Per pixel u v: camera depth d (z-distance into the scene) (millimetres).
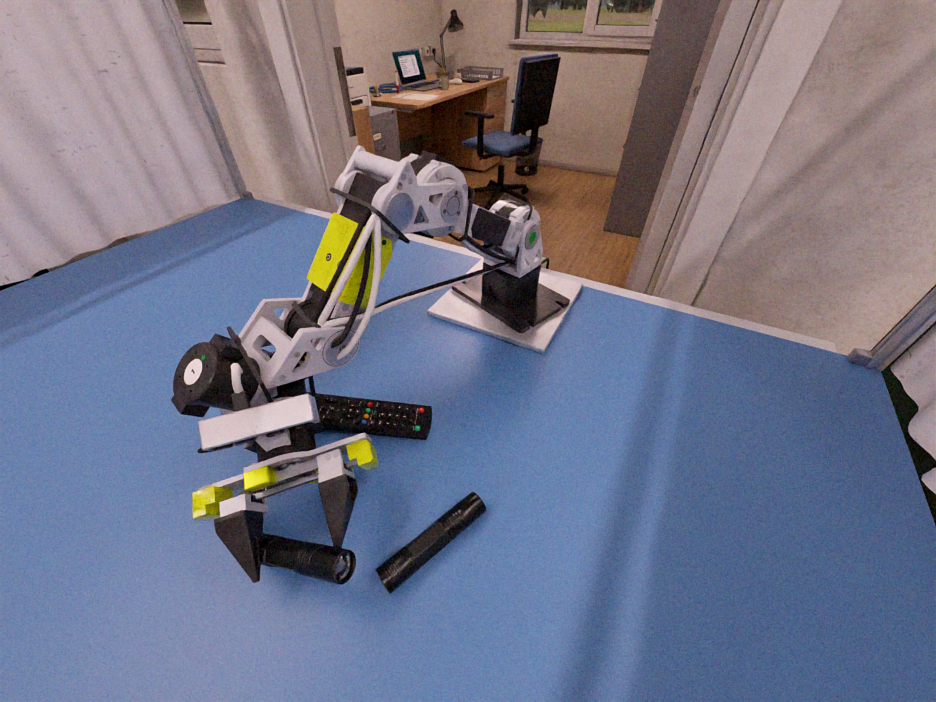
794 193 600
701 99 713
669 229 873
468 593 353
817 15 478
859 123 523
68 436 484
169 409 516
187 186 965
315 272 399
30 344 616
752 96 549
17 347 611
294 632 332
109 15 753
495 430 488
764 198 622
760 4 556
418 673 311
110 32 760
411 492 427
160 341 620
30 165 728
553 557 376
